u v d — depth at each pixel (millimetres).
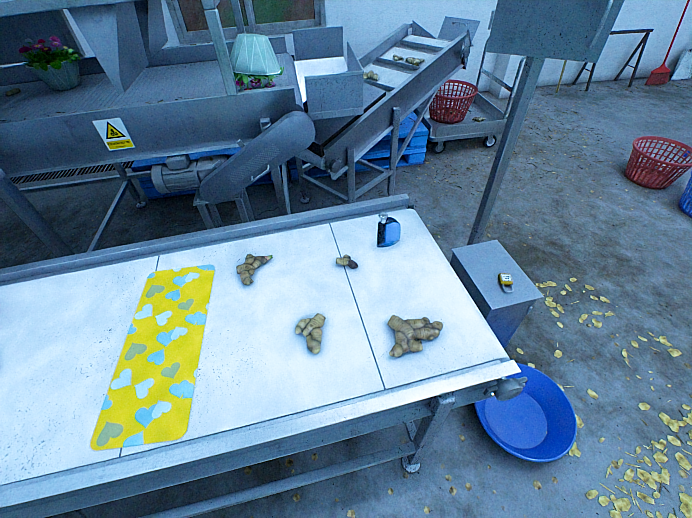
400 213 1217
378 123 1931
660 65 3989
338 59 2018
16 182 2887
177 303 966
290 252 1098
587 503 1163
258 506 1202
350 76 1333
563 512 1149
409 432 1145
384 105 1890
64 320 941
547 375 1498
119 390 789
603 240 2085
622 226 2169
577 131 3109
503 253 1161
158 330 904
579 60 768
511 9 759
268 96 1331
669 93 3697
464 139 3068
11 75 1785
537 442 1308
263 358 837
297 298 965
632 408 1380
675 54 3915
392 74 2114
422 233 1137
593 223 2200
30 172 1361
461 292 958
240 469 1288
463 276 1148
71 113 1226
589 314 1712
